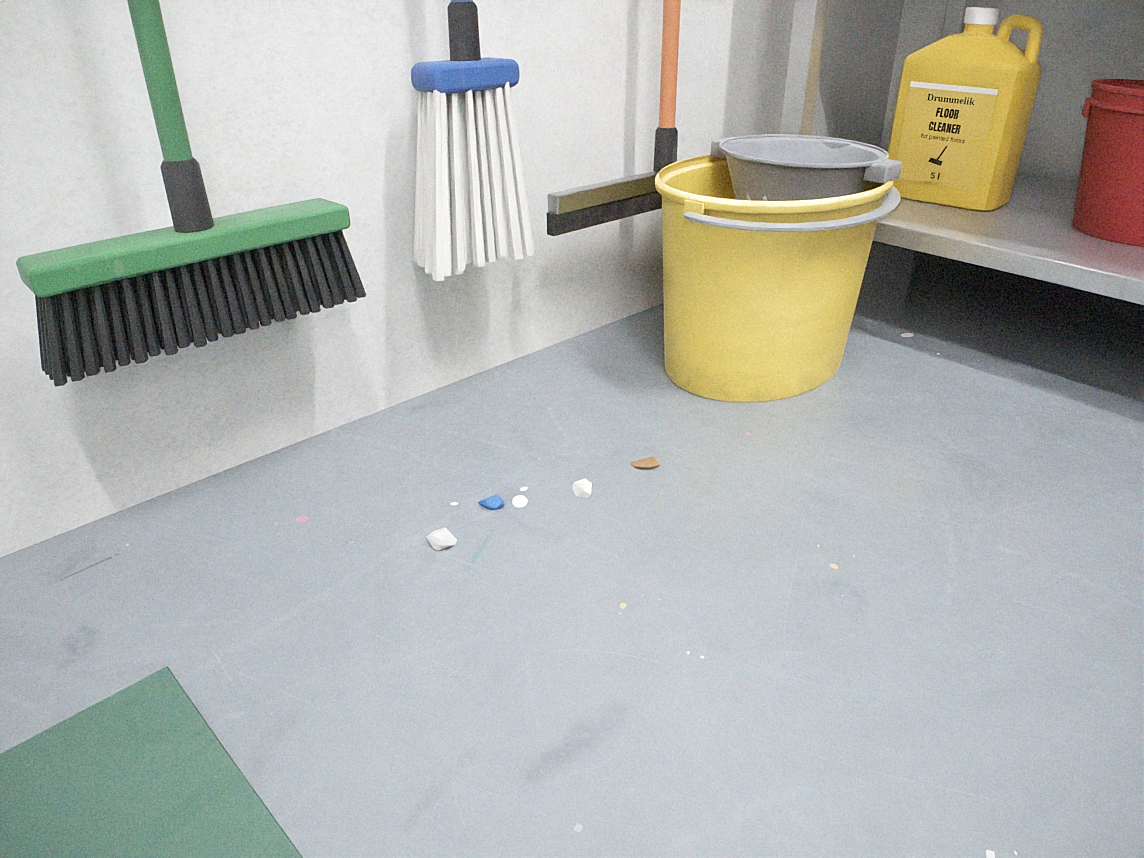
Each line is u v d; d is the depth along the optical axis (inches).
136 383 29.89
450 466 34.20
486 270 40.30
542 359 44.06
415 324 38.37
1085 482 32.96
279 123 30.16
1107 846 18.57
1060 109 54.83
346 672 23.81
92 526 30.26
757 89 50.82
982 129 44.18
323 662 24.16
